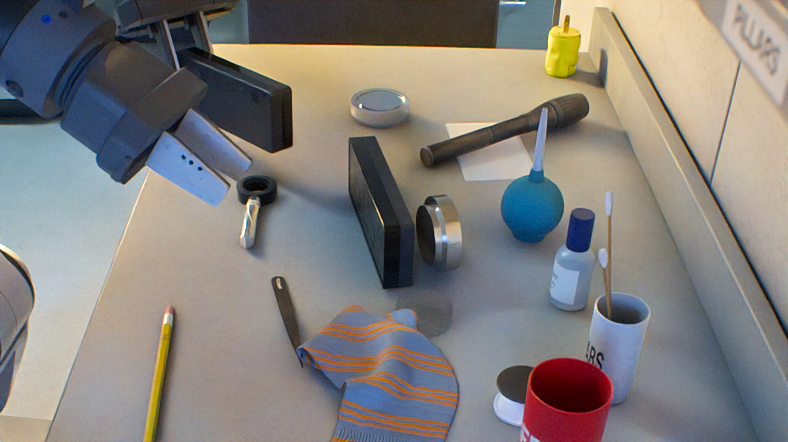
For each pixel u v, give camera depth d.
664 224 0.873
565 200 0.901
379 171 0.810
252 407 0.670
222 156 0.708
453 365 0.710
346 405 0.661
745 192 0.741
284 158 0.951
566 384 0.607
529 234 0.826
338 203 0.886
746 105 0.737
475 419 0.666
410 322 0.719
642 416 0.672
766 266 0.701
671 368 0.713
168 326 0.727
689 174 0.825
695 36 0.855
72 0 0.632
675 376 0.706
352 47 1.181
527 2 2.757
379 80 1.104
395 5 1.592
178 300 0.765
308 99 1.060
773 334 0.651
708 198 0.794
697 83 0.852
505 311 0.763
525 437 0.592
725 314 0.722
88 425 0.652
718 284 0.737
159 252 0.817
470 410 0.673
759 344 0.656
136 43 0.689
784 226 0.669
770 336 0.649
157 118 0.644
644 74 0.994
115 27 0.682
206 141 0.704
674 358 0.723
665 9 0.944
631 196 0.911
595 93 1.094
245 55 1.156
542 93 1.088
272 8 1.593
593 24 1.159
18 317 1.251
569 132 1.013
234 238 0.836
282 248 0.826
